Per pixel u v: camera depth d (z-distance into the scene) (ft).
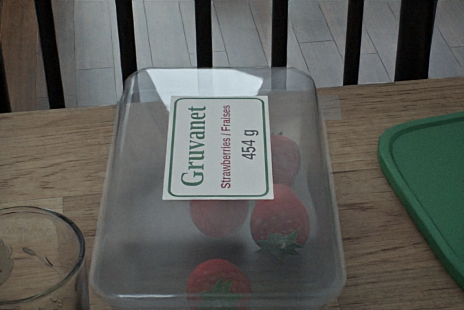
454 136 2.060
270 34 7.233
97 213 1.892
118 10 2.649
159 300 1.709
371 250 1.814
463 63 6.929
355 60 2.793
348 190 1.953
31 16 7.424
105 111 2.166
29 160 2.024
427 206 1.879
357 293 1.726
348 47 2.779
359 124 2.132
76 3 7.590
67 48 7.059
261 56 6.988
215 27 7.310
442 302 1.710
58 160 2.024
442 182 1.937
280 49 2.749
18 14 7.448
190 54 7.003
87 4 7.578
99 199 1.926
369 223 1.874
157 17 7.424
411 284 1.744
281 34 2.729
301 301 1.710
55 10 7.500
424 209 1.867
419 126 2.082
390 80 6.749
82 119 2.141
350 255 1.803
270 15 7.459
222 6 7.566
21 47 7.066
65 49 7.047
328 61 6.940
